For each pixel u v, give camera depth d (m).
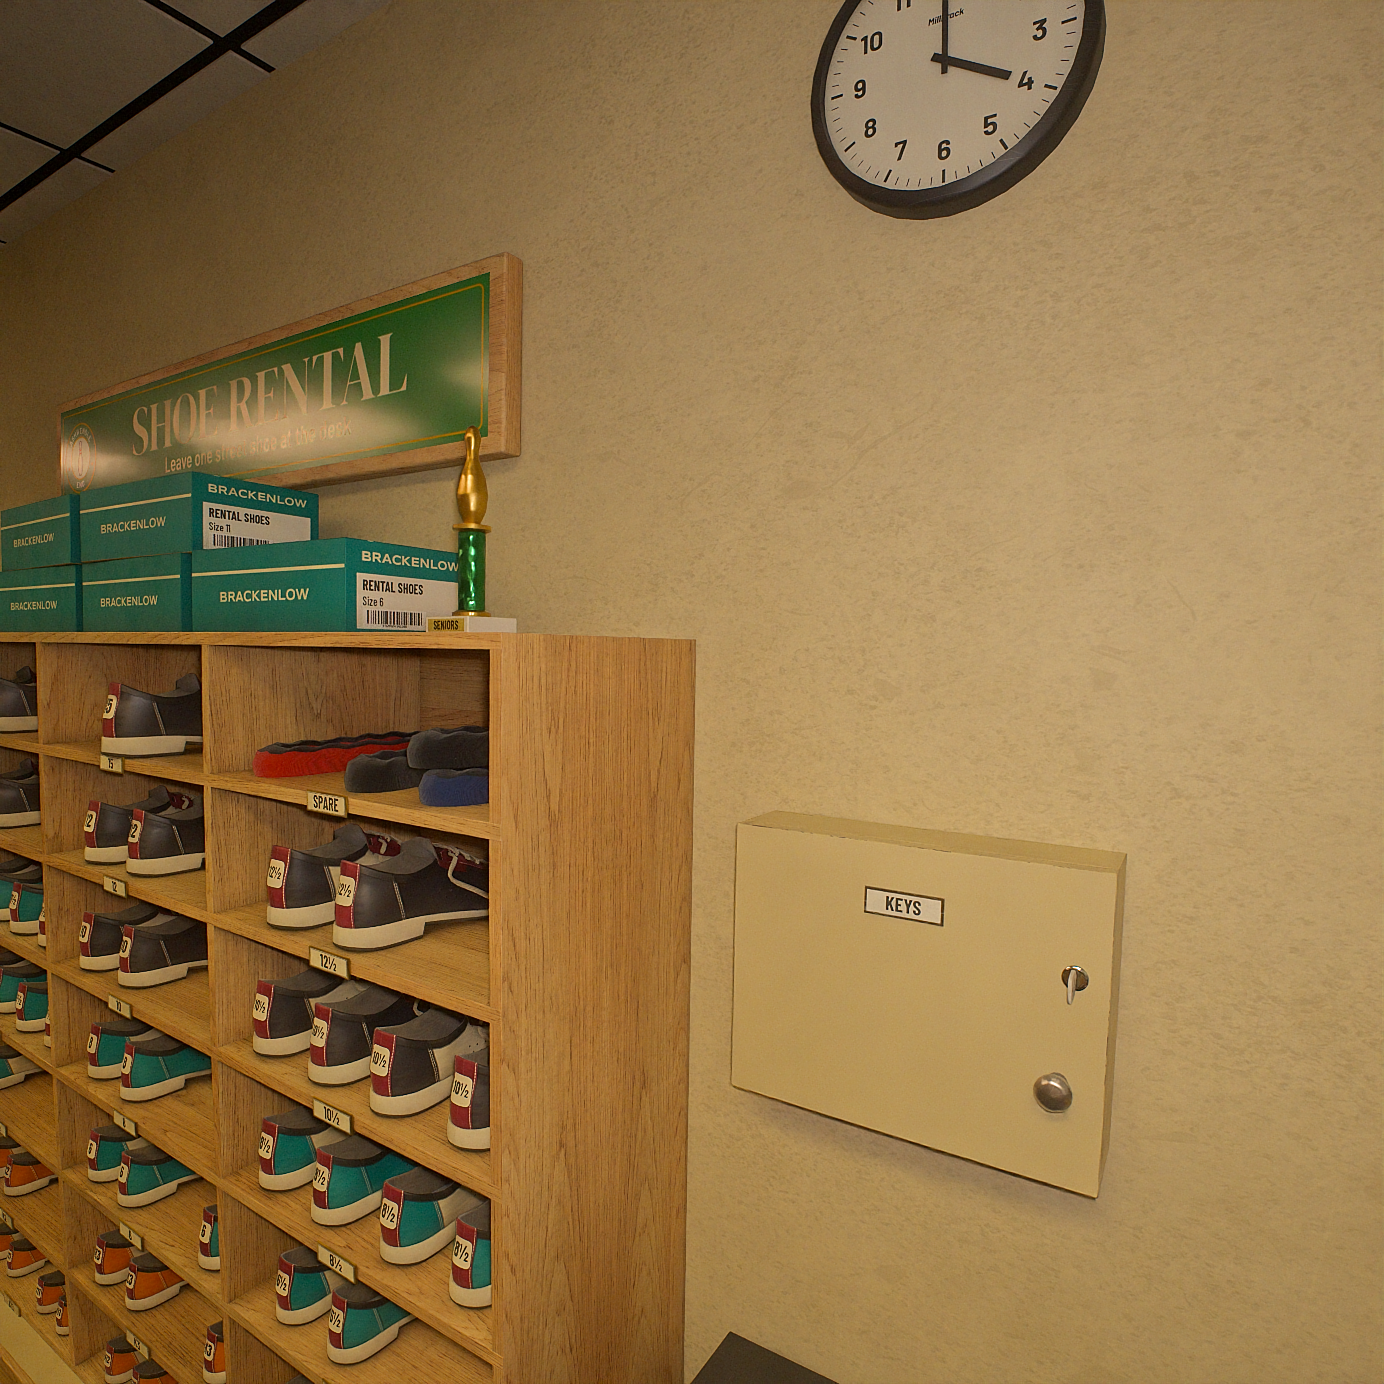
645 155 1.081
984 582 0.879
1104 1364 0.840
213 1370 1.159
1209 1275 0.788
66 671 1.346
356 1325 1.004
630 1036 0.980
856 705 0.959
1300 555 0.733
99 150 1.734
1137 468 0.799
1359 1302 0.724
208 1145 1.156
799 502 0.986
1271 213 0.732
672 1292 1.085
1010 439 0.860
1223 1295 0.782
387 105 1.340
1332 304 0.712
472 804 0.881
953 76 0.848
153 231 1.742
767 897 0.919
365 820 1.255
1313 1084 0.740
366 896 0.938
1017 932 0.781
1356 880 0.720
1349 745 0.719
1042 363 0.840
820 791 0.986
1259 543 0.749
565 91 1.147
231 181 1.582
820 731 0.983
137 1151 1.316
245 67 1.484
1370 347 0.700
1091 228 0.811
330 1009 0.986
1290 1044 0.749
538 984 0.840
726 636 1.045
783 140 0.979
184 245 1.677
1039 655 0.853
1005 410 0.861
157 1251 1.191
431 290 1.241
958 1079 0.815
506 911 0.797
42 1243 1.430
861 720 0.956
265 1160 1.055
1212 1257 0.786
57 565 1.413
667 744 1.020
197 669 1.527
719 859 1.062
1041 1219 0.870
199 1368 1.190
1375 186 0.692
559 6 1.147
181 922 1.347
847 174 0.902
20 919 1.455
